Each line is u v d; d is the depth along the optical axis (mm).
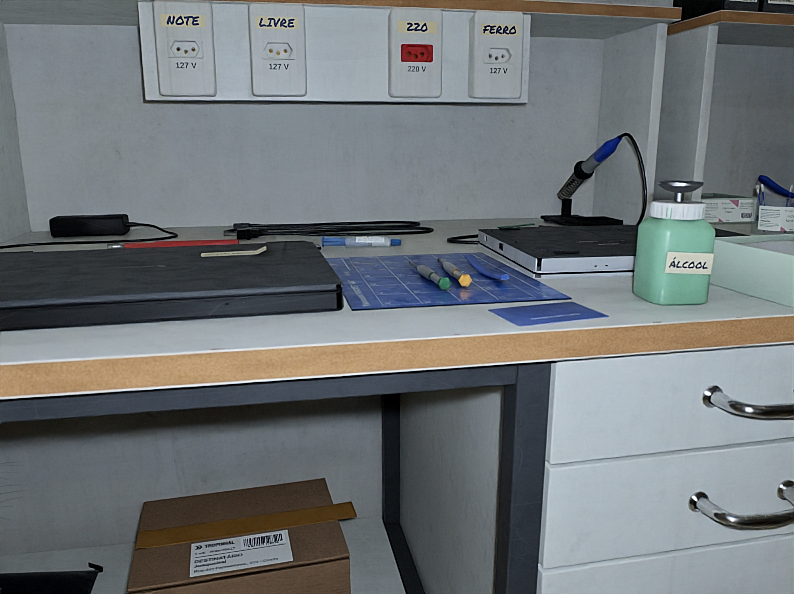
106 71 1003
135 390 459
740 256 589
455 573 847
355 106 1090
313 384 484
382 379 494
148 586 831
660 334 498
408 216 1153
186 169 1061
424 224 1100
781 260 545
